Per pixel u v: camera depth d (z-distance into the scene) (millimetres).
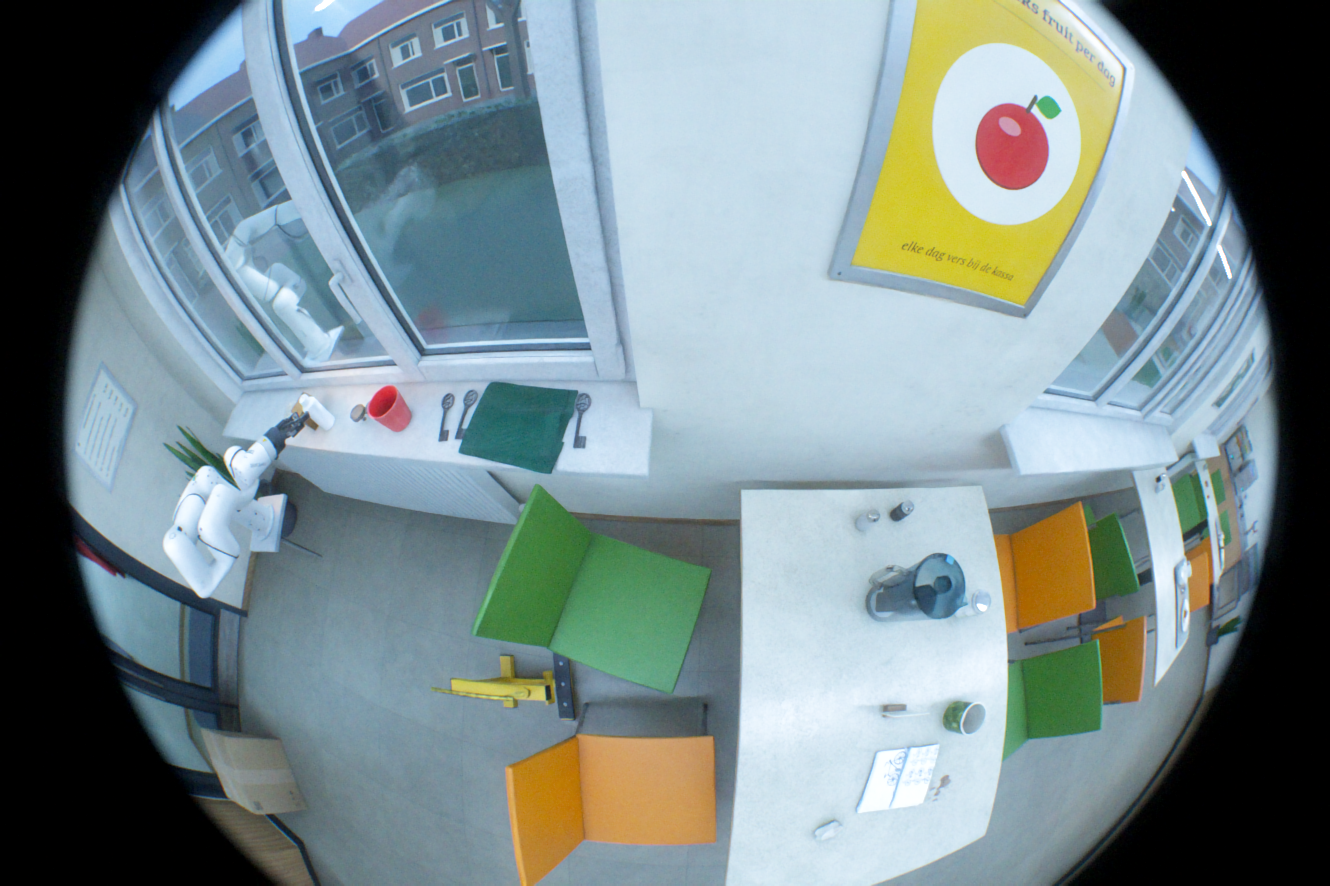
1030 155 256
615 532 1631
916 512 891
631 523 1653
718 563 1553
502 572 756
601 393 909
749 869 419
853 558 839
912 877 532
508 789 484
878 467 1115
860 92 283
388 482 1223
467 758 1043
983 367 666
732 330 660
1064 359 585
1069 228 318
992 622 700
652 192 441
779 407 859
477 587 1480
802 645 738
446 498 1299
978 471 1135
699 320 644
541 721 1182
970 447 980
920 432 920
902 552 837
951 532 852
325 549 1505
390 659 1248
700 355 723
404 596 1426
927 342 631
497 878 656
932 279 496
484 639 1357
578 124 390
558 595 1000
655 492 1347
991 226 381
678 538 1615
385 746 989
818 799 522
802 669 708
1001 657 639
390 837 648
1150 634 797
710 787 741
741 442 1007
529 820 475
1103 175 197
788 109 323
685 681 1292
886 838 413
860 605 776
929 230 422
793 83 292
